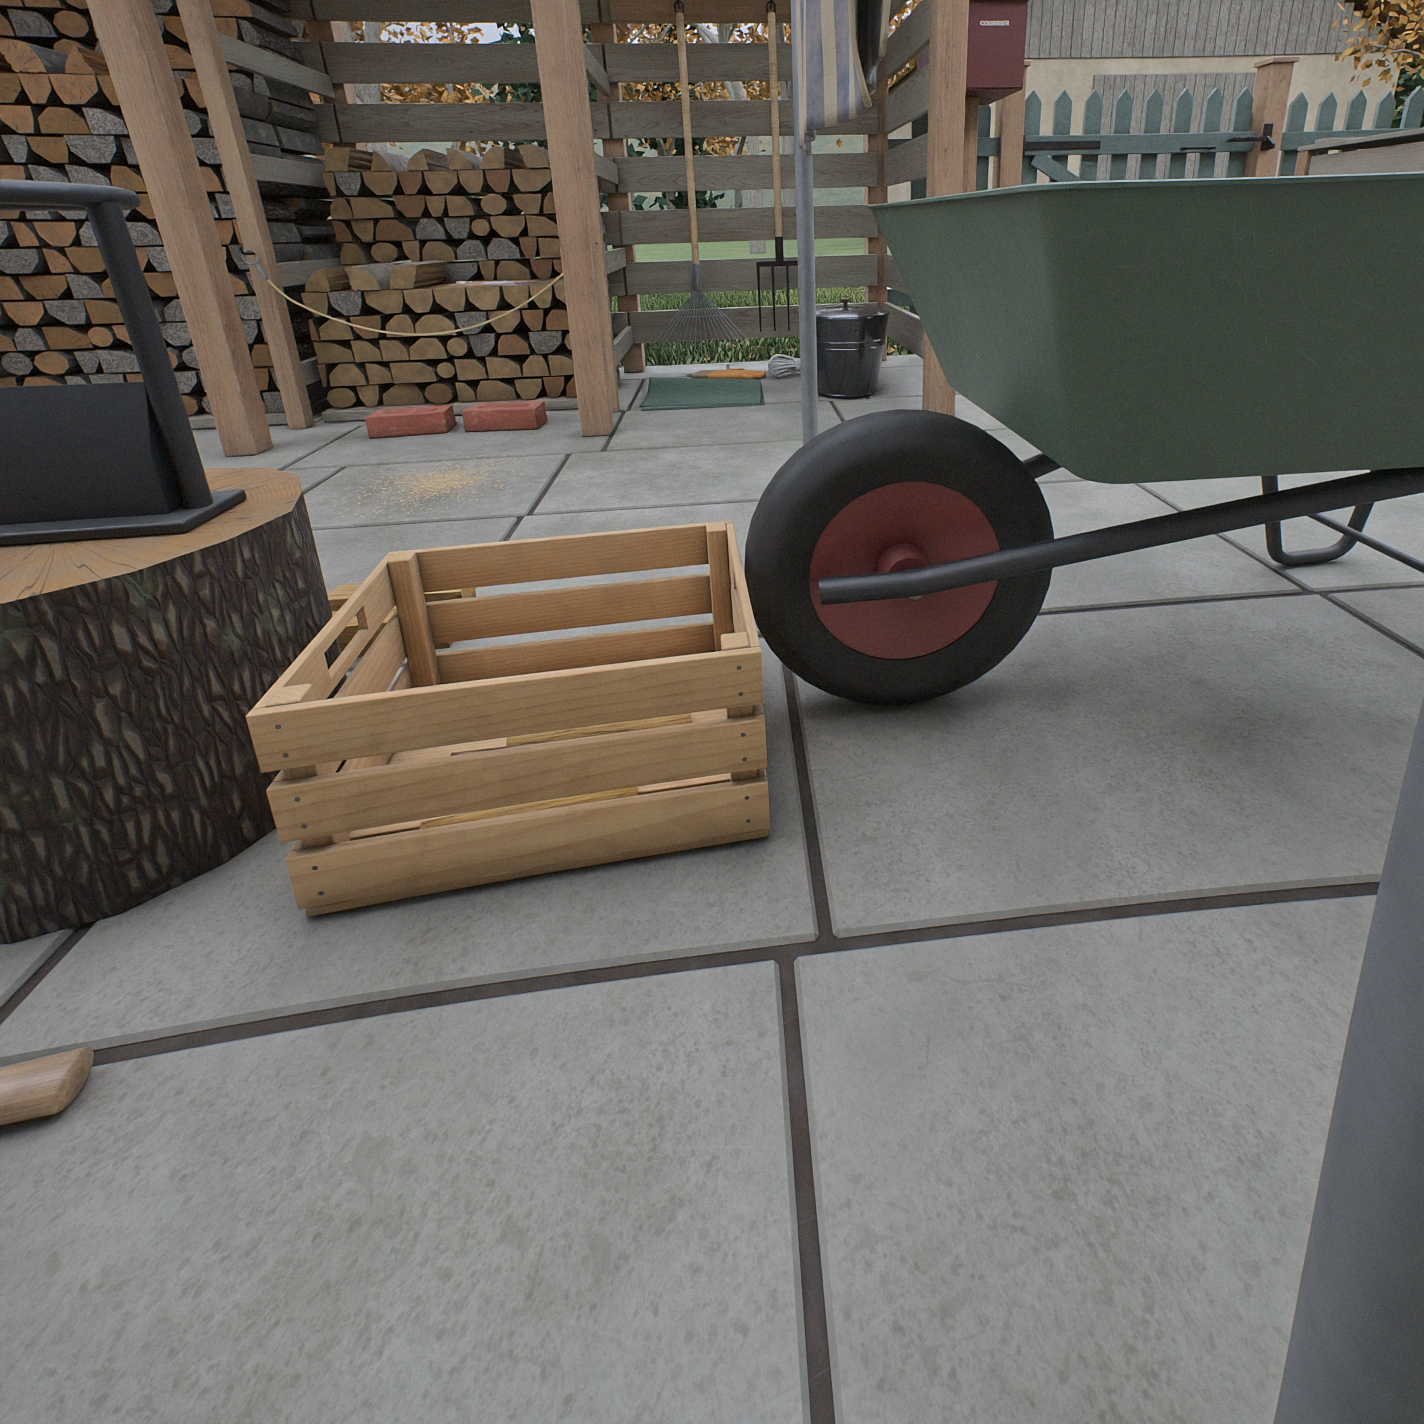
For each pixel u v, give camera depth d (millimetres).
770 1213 443
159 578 623
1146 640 1008
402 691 590
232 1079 525
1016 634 852
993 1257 424
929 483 796
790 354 3194
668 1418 377
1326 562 1219
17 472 673
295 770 597
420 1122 494
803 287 1374
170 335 2219
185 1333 414
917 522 819
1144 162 3001
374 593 784
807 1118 490
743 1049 525
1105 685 914
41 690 588
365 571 1279
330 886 622
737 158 2748
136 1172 481
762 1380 387
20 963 618
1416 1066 164
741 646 637
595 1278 422
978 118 2883
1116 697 891
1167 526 722
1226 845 682
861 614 842
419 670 863
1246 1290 414
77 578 599
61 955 628
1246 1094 496
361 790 602
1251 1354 394
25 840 615
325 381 2295
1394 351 558
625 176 2725
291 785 591
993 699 893
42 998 590
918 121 2863
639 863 677
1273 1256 426
